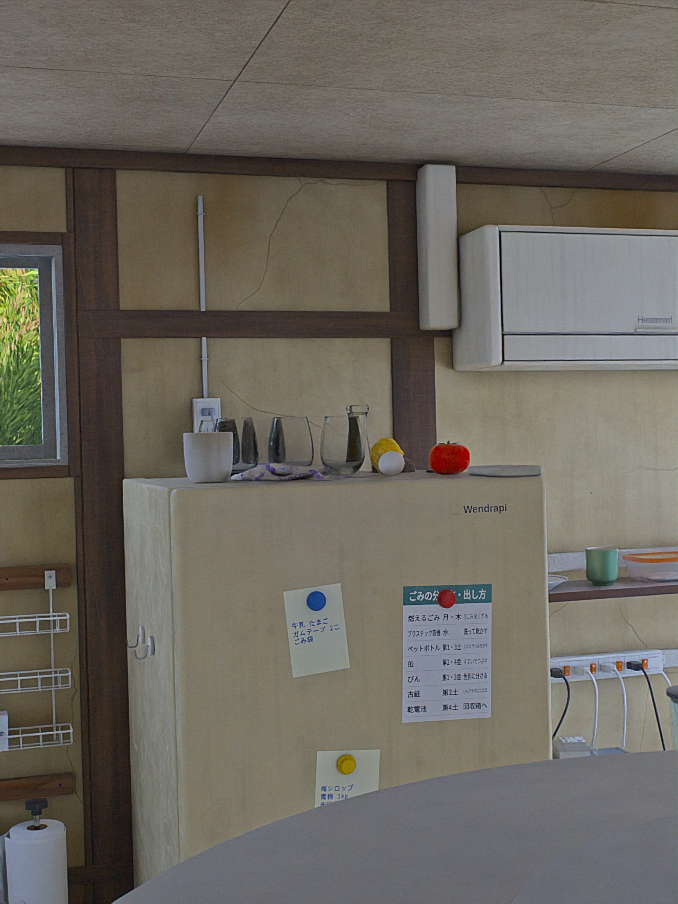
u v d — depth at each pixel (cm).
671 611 292.7
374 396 270.3
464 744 195.7
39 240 248.5
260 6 170.9
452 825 34.0
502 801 36.4
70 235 250.3
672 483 292.7
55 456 257.6
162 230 256.4
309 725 188.1
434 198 266.6
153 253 255.8
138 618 228.5
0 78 200.9
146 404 255.4
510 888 27.8
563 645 284.2
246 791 185.1
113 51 188.7
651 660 282.2
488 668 196.9
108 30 179.1
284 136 244.0
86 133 237.6
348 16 175.9
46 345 257.1
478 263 259.2
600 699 287.0
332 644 189.1
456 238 268.3
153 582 206.6
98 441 252.0
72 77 201.4
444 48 191.5
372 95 216.6
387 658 191.8
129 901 30.7
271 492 186.3
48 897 232.6
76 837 251.2
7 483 247.1
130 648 242.8
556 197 283.5
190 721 182.6
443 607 194.1
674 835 30.8
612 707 288.0
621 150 263.7
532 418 281.7
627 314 265.6
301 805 187.7
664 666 286.1
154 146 249.6
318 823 36.1
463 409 276.6
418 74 204.8
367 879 29.8
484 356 257.5
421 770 193.5
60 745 250.3
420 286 271.4
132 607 237.5
